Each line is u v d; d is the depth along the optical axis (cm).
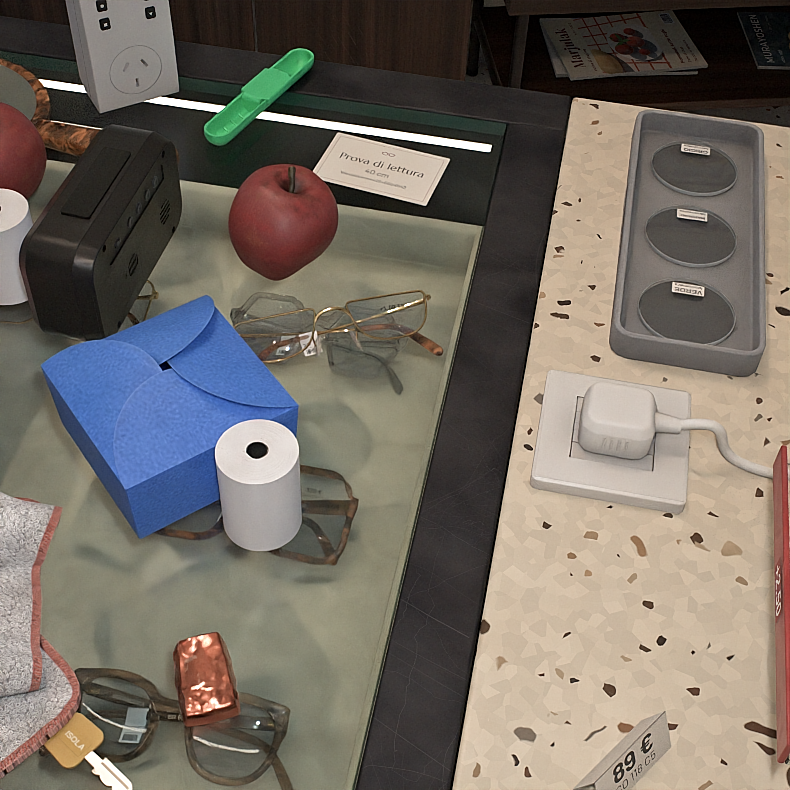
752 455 68.2
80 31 83.8
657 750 55.5
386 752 55.7
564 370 72.1
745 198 82.9
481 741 56.2
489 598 61.4
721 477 67.1
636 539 64.1
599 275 77.8
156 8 84.1
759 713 57.6
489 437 68.5
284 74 89.1
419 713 57.0
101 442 61.0
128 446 60.1
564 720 57.0
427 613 60.7
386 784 54.7
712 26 235.0
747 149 86.7
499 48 227.5
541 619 60.6
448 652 59.2
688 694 58.1
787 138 88.3
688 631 60.5
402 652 59.2
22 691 55.6
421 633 59.9
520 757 55.7
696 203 82.4
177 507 63.1
